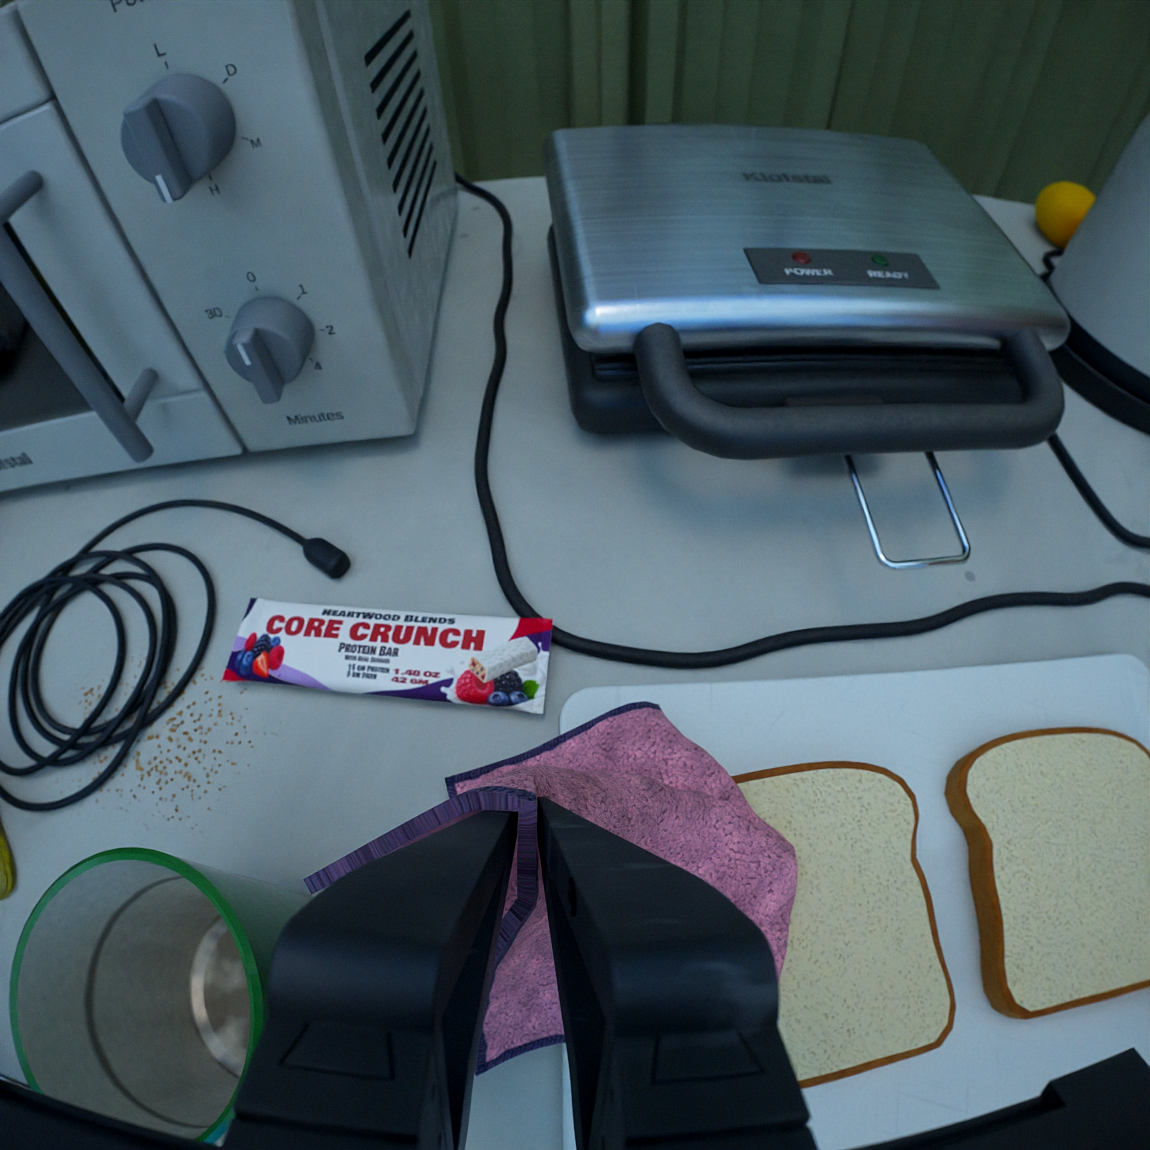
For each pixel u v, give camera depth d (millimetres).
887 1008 169
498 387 362
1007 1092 155
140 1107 127
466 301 413
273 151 187
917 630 259
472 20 511
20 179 166
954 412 237
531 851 122
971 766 210
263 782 244
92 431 297
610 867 90
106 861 138
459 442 339
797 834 202
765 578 284
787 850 182
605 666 265
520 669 252
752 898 177
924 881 189
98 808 238
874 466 318
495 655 254
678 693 247
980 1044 166
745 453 242
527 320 397
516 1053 169
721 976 61
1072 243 332
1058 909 177
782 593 279
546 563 294
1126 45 435
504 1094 181
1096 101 493
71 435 297
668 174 305
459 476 326
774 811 207
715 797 188
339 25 183
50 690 270
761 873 178
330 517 316
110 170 180
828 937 183
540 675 255
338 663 255
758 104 591
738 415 238
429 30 348
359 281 240
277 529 308
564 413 347
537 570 292
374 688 251
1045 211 447
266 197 202
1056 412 238
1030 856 188
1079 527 291
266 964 131
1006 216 492
